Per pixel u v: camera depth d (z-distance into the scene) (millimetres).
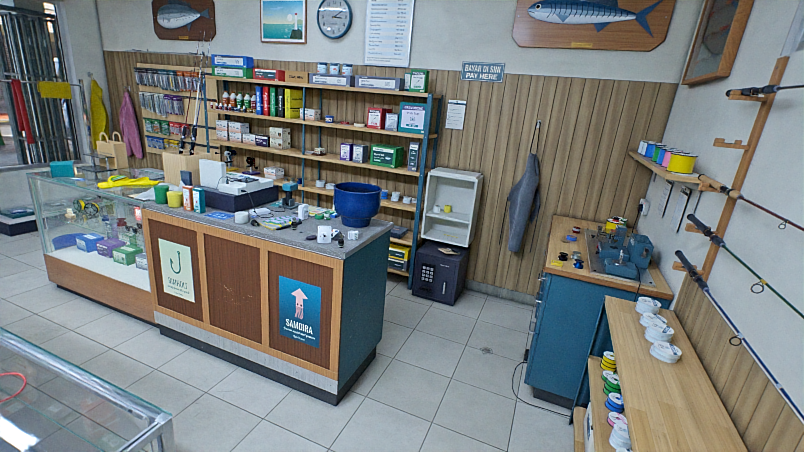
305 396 2231
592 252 2369
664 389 1311
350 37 3512
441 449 1967
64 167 2765
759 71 1532
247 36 3931
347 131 3763
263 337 2233
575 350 2192
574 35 2828
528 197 3103
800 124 1190
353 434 2009
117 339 2571
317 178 4036
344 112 3724
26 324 2641
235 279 2210
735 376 1247
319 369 2123
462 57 3184
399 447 1957
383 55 3420
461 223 3541
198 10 4061
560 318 2179
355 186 2392
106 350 2460
